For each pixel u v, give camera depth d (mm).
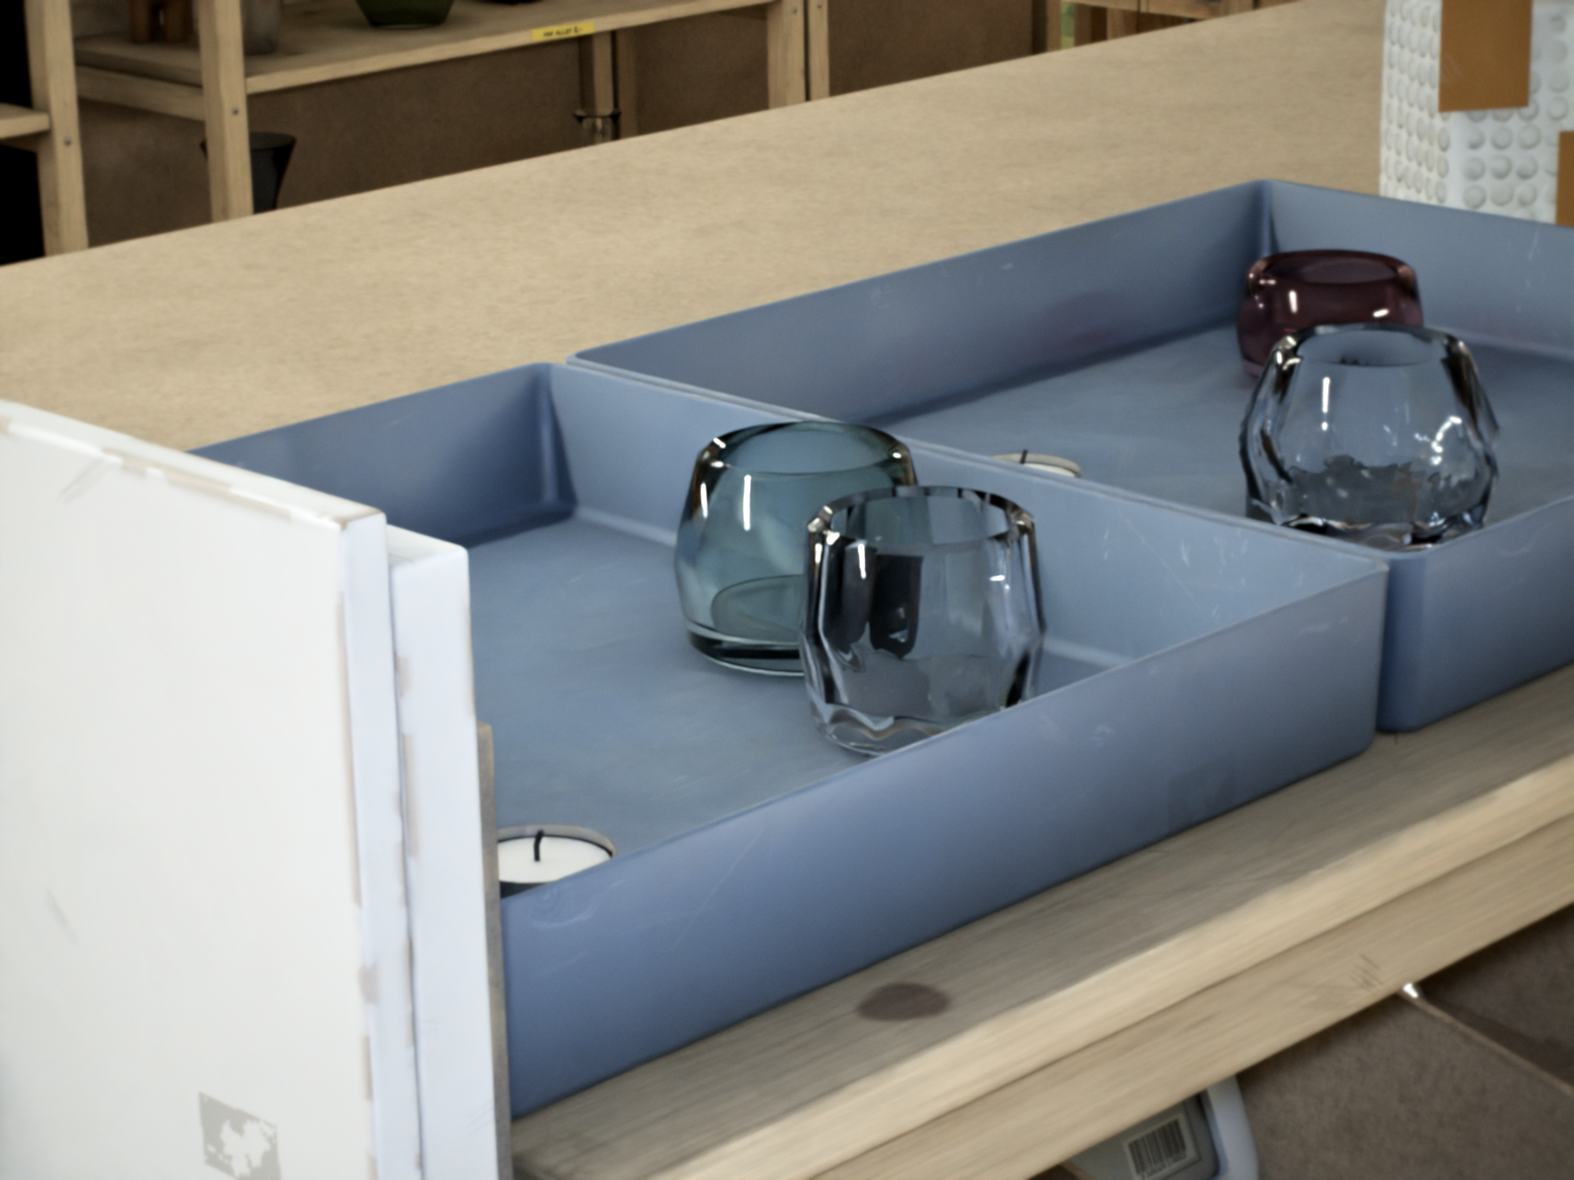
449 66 4766
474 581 1140
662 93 5040
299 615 707
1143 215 1403
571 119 4933
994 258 1347
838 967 853
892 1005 845
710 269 1554
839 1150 806
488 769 734
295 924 732
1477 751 993
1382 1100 1415
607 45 4915
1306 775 972
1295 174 1714
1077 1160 1398
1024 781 886
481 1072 747
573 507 1204
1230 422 1295
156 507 733
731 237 1612
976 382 1349
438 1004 735
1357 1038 1417
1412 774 977
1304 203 1440
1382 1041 1409
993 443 1276
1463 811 956
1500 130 1532
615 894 794
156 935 769
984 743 872
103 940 784
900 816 856
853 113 1880
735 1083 808
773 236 1612
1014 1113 861
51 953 800
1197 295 1433
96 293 1536
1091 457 1257
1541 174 1451
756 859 824
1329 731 973
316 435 1140
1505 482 1218
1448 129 1444
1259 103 1883
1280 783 963
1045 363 1374
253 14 4187
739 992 830
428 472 1174
